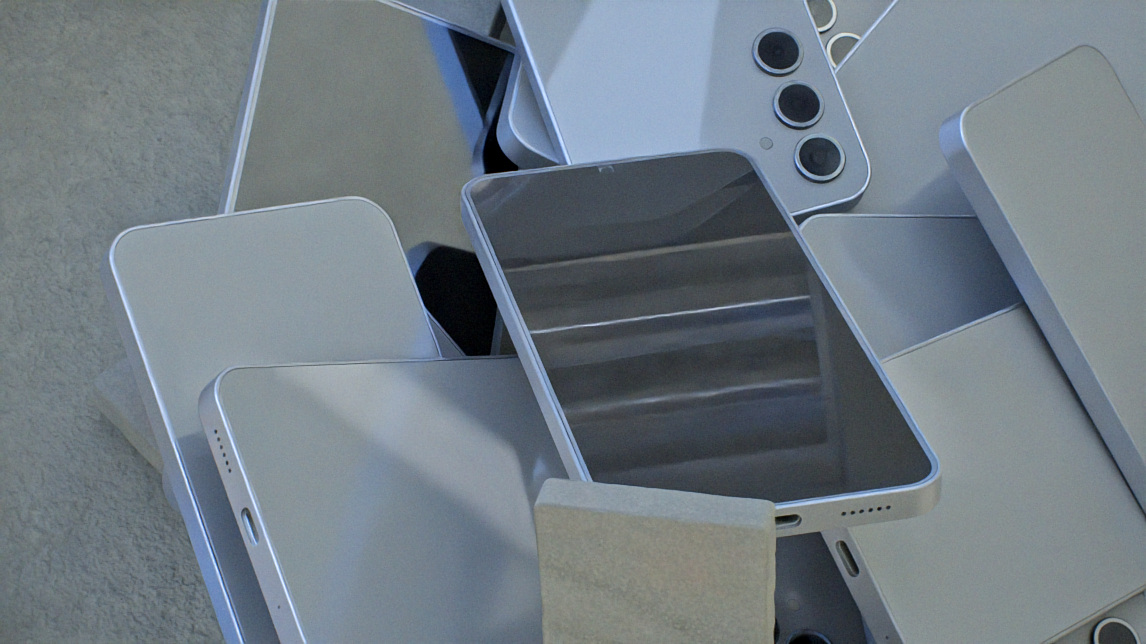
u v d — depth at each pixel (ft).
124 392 2.626
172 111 2.868
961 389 2.488
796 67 2.711
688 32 2.715
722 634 2.159
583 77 2.686
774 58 2.712
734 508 2.119
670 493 2.134
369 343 2.503
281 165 2.606
